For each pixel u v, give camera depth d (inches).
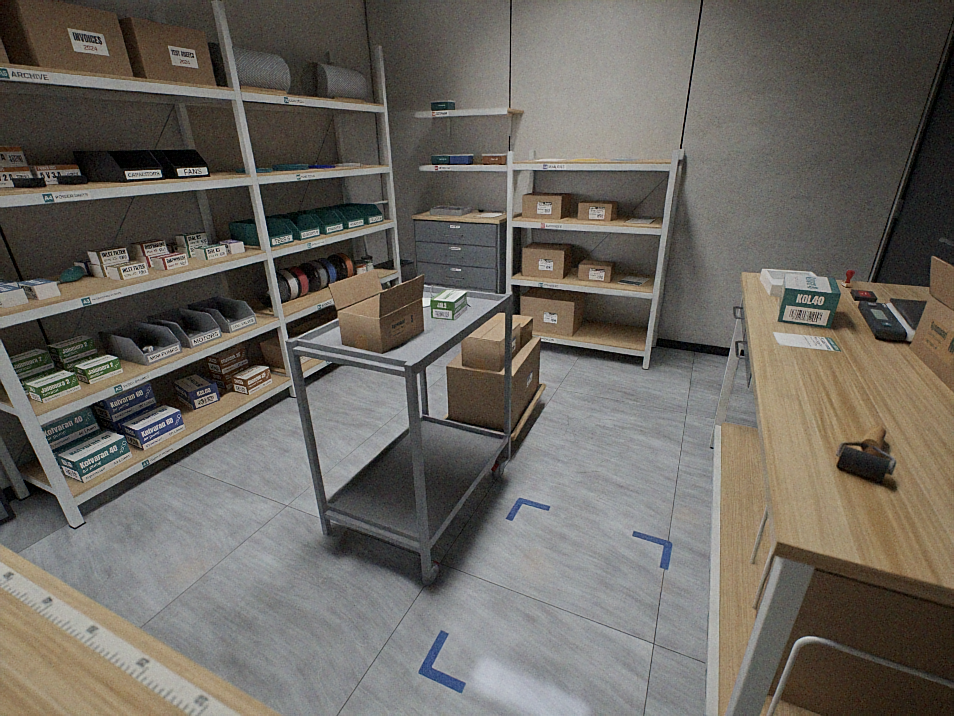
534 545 71.77
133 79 73.38
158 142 94.17
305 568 68.43
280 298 111.67
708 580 65.61
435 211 139.66
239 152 111.28
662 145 121.56
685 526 74.89
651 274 134.59
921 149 97.54
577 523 75.80
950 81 89.92
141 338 93.14
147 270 82.49
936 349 45.58
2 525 77.15
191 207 103.13
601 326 141.58
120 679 20.95
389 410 109.10
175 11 93.92
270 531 75.13
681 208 125.13
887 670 39.82
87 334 89.22
